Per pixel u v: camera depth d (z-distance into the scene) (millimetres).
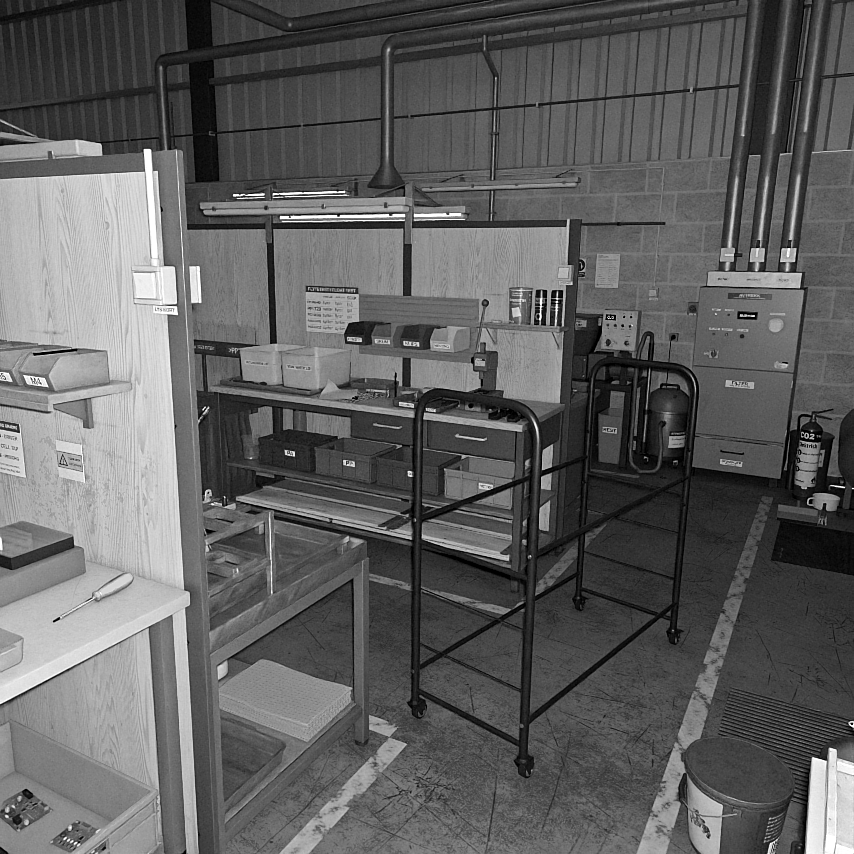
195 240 5302
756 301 5503
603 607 3704
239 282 5179
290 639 3351
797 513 5135
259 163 8374
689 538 4647
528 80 6755
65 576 1819
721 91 6064
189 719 1895
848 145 5694
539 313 4047
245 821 2096
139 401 1765
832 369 5912
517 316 4082
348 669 3114
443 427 3864
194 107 8528
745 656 3270
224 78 8271
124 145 9330
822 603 3792
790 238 5510
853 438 4887
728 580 4044
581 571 3596
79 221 1747
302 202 4310
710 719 2817
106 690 2045
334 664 3151
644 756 2601
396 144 7509
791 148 5868
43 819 1998
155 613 1689
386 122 6999
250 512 4999
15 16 9685
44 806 2035
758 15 5412
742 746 2254
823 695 2989
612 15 5901
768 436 5636
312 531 2592
